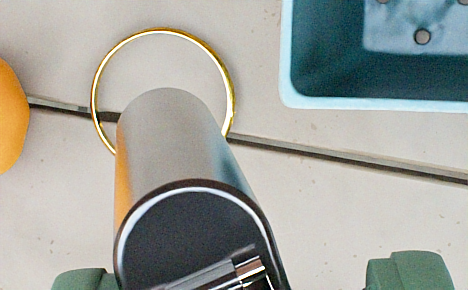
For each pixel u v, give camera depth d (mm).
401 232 454
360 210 456
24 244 487
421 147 450
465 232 449
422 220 452
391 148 452
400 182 452
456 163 447
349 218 458
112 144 474
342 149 456
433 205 450
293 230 463
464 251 449
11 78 454
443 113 447
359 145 455
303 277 463
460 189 448
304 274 463
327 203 459
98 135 472
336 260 460
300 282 464
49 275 486
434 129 448
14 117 449
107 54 467
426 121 448
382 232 455
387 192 454
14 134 451
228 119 458
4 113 444
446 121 447
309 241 462
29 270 488
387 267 152
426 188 450
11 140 450
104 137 471
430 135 449
